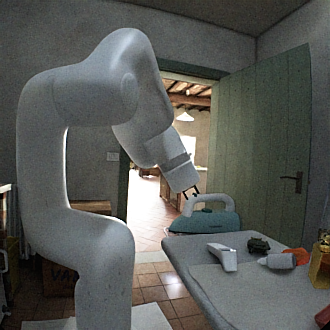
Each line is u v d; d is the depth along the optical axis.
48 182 0.279
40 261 1.763
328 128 1.507
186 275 0.429
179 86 5.247
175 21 2.078
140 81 0.287
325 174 1.519
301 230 1.343
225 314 0.305
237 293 0.362
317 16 1.533
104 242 0.231
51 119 0.249
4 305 1.089
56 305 1.311
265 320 0.287
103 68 0.206
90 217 0.262
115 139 1.940
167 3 1.914
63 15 1.764
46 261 1.383
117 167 1.953
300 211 1.363
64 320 0.384
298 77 1.407
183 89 5.471
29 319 1.119
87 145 1.870
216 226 0.718
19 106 0.247
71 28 1.791
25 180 0.257
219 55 2.234
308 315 0.282
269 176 1.619
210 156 2.437
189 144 6.861
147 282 1.720
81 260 0.228
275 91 1.590
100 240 0.232
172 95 5.577
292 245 1.392
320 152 1.573
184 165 0.444
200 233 0.710
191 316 1.327
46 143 0.270
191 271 0.437
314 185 1.611
